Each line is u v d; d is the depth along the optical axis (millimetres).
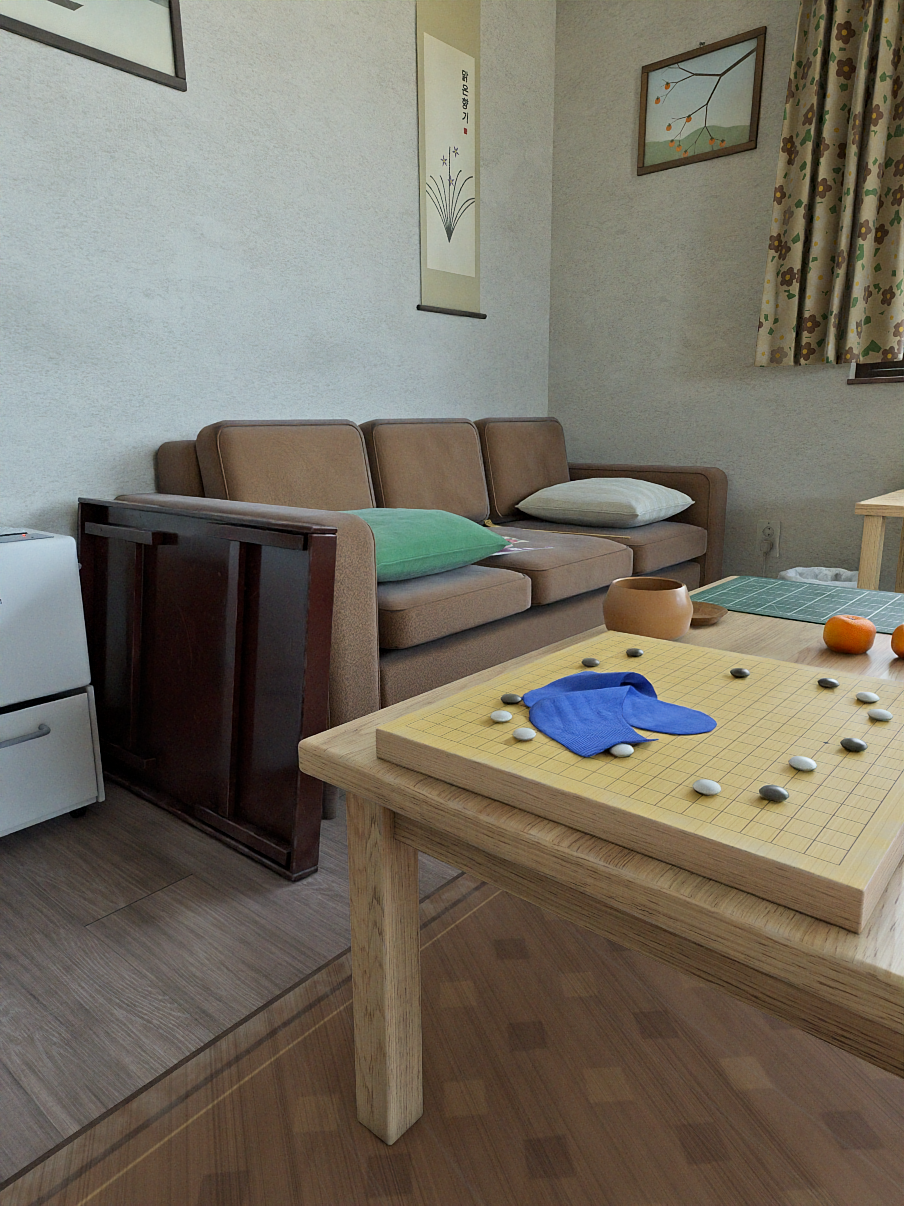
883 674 998
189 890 1356
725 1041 1018
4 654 1431
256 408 2175
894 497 2122
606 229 2915
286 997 1098
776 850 541
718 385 2746
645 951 635
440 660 1699
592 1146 877
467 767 690
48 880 1395
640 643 1030
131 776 1753
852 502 2538
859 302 2339
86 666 1546
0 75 1634
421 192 2522
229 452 1843
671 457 2898
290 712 1400
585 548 2116
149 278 1908
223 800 1499
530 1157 864
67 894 1353
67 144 1740
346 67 2255
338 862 1433
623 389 2975
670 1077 964
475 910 1282
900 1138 890
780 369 2609
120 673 1779
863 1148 878
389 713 878
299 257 2217
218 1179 846
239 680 1472
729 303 2678
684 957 612
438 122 2537
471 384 2832
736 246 2635
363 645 1492
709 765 671
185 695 1614
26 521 1772
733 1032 1033
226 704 1480
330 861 1437
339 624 1441
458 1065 982
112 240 1833
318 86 2194
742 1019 1055
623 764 674
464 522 1805
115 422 1891
